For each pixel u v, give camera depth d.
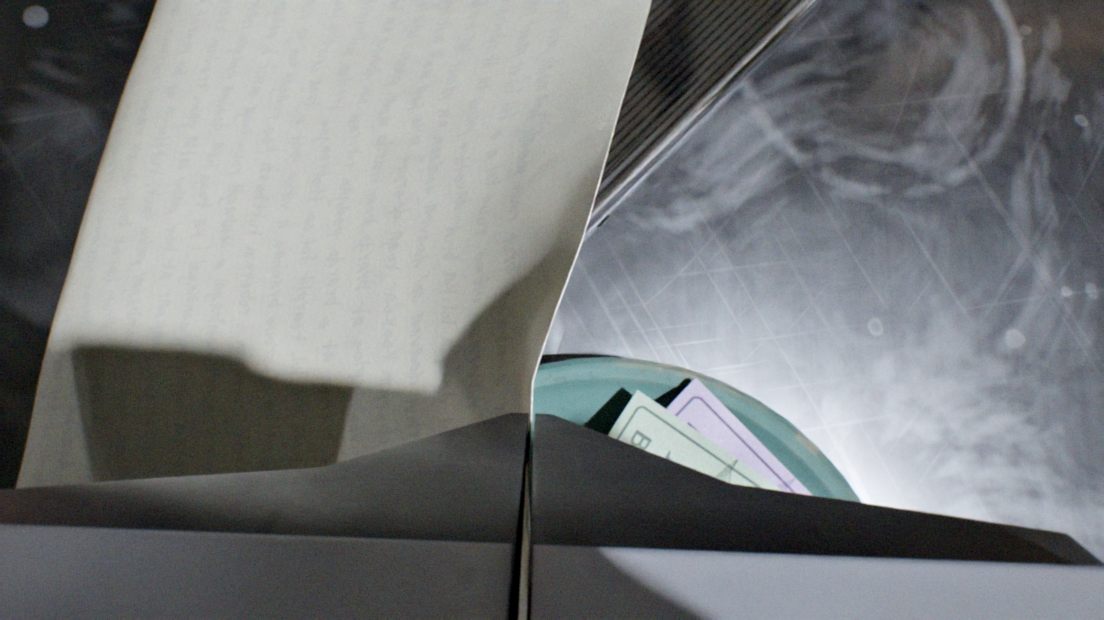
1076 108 0.250
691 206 0.232
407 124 0.159
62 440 0.168
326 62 0.179
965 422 0.229
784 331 0.229
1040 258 0.240
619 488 0.062
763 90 0.241
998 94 0.248
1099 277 0.241
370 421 0.139
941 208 0.240
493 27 0.166
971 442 0.228
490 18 0.169
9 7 0.224
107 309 0.172
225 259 0.165
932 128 0.244
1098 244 0.243
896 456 0.225
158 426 0.161
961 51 0.250
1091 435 0.232
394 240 0.146
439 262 0.137
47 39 0.223
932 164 0.242
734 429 0.201
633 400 0.198
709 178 0.235
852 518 0.056
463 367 0.126
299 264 0.156
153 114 0.184
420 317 0.136
